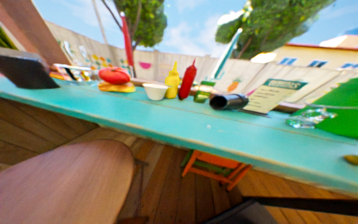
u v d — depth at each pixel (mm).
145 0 2389
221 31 4366
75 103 173
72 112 154
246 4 3813
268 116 273
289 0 2773
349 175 98
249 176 757
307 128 226
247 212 460
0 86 203
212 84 265
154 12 2776
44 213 131
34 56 382
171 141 131
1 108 469
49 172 179
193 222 467
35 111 580
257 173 795
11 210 130
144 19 2945
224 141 124
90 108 162
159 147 921
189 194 579
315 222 535
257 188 674
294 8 2838
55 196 149
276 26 3589
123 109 178
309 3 2667
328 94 232
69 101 178
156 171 688
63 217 130
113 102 207
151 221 451
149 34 3466
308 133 195
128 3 2331
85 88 293
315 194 692
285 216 542
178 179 656
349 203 272
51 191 154
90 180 176
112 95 265
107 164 210
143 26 3092
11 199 139
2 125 488
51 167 188
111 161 217
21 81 196
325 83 3624
